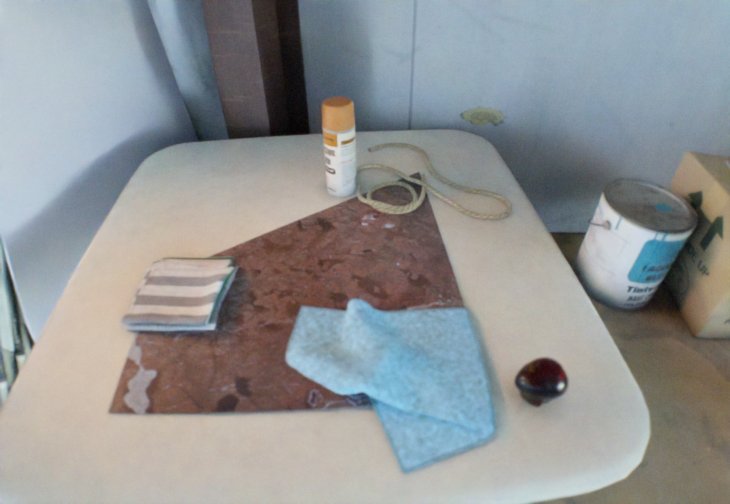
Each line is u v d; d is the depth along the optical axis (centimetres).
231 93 112.4
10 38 84.4
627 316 72.0
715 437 53.4
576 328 62.1
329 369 53.5
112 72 113.5
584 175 125.5
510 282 69.8
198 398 53.4
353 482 45.8
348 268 72.4
